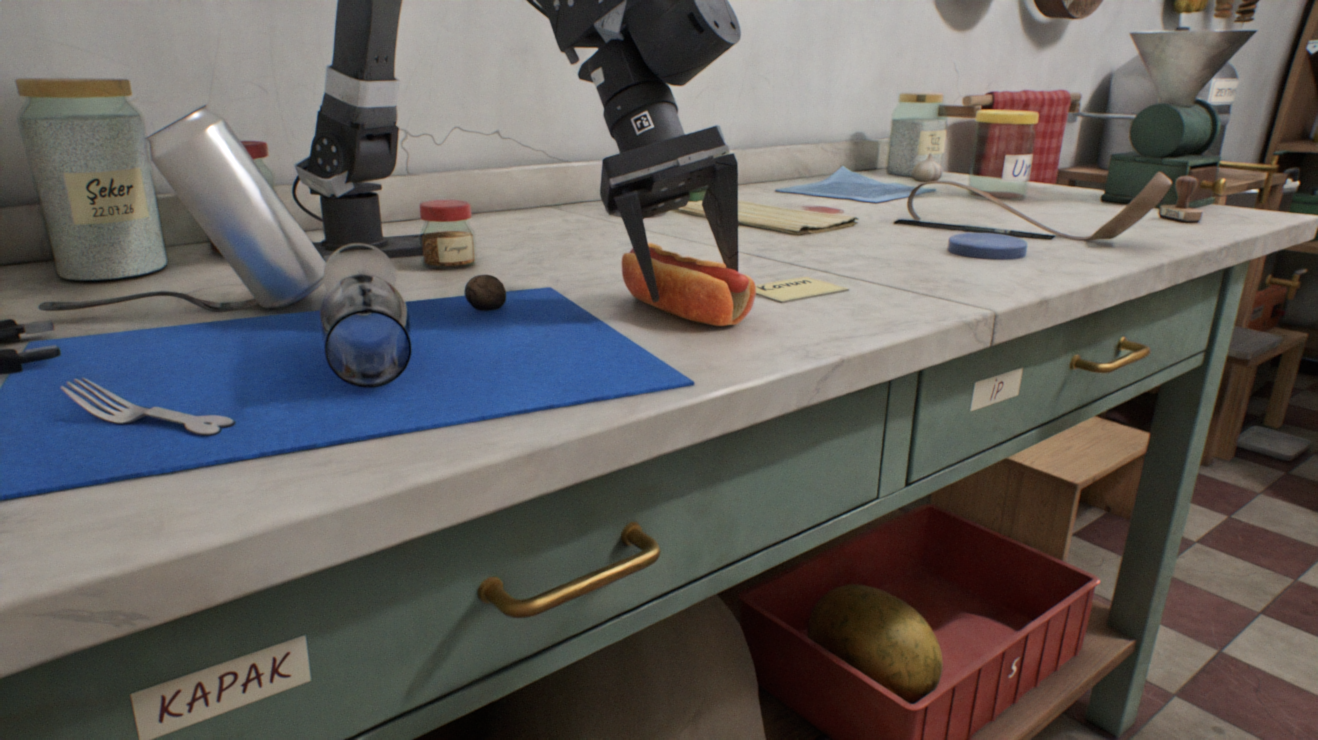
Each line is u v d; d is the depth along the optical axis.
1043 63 2.079
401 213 1.180
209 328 0.703
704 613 0.957
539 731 0.883
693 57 0.683
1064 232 1.133
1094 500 2.206
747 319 0.749
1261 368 2.936
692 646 0.910
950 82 1.877
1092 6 2.005
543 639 0.585
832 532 0.769
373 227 0.959
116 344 0.663
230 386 0.580
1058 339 0.926
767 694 1.265
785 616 1.353
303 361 0.628
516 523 0.543
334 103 0.887
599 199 1.372
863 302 0.803
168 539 0.402
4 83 0.901
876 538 1.455
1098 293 0.892
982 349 0.783
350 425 0.520
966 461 0.882
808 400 0.647
